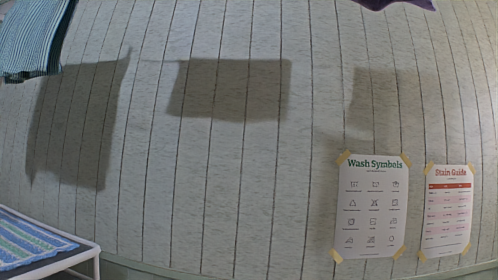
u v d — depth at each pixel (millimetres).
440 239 495
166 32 678
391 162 551
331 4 645
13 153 674
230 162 592
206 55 649
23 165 659
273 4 661
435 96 566
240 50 642
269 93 613
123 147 629
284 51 630
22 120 693
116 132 636
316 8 646
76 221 602
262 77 622
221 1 680
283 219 556
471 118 541
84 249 449
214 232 565
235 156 593
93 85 674
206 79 636
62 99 682
